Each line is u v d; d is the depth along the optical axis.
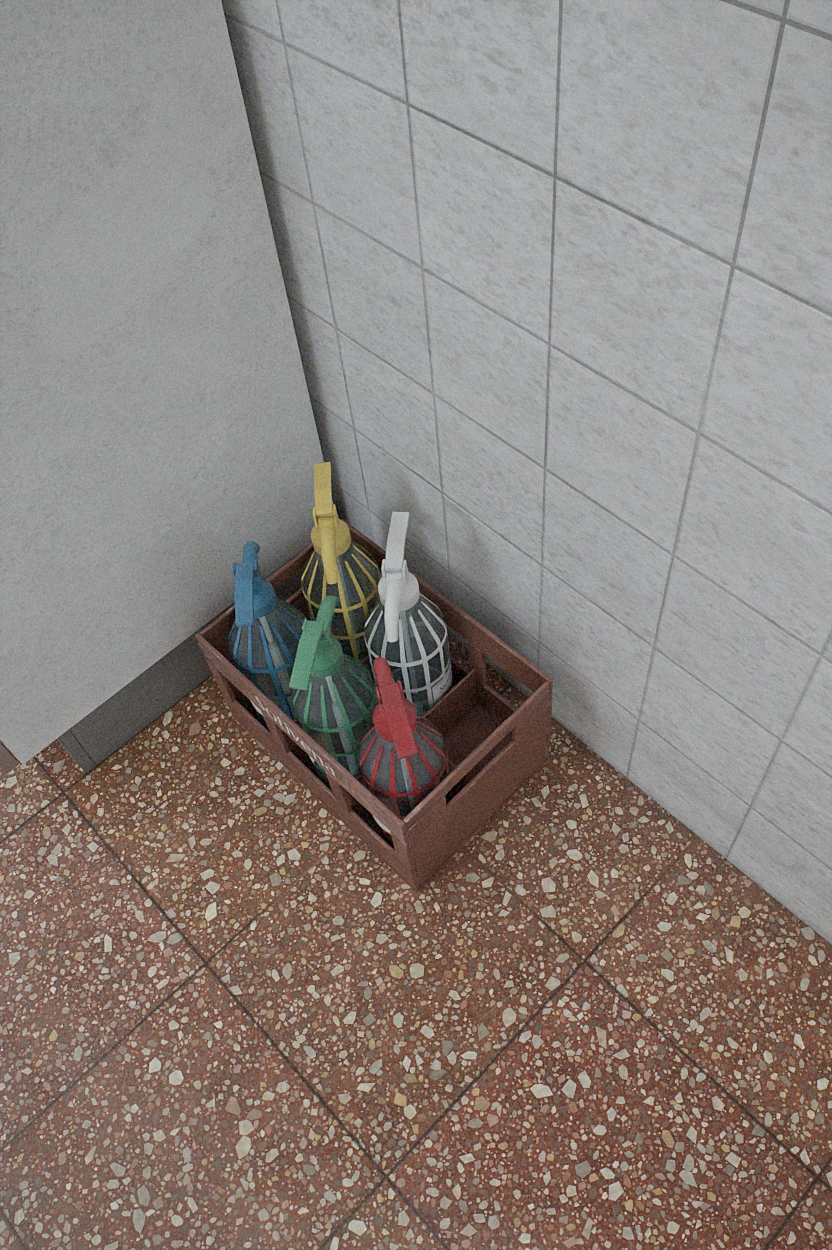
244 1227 1.011
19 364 0.894
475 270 0.841
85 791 1.296
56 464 0.987
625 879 1.187
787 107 0.546
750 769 1.020
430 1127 1.052
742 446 0.737
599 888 1.183
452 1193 1.017
